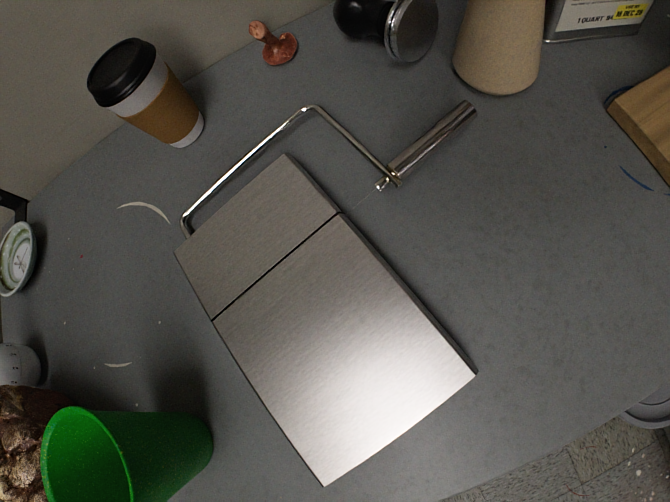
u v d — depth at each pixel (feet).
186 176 1.003
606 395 0.597
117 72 0.713
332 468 0.624
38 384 0.970
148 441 0.551
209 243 0.821
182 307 0.891
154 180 1.036
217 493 0.739
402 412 0.624
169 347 0.871
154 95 0.789
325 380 0.675
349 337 0.686
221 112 1.037
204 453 0.714
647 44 0.754
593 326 0.641
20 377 0.856
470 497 2.953
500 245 0.737
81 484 0.542
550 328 0.666
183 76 1.126
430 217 0.792
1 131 0.916
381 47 0.956
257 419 0.767
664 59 0.731
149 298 0.926
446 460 0.649
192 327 0.868
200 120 1.007
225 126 1.016
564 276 0.684
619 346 0.615
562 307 0.670
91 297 0.989
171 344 0.872
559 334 0.658
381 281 0.699
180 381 0.838
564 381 0.630
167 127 0.899
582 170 0.727
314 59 1.004
